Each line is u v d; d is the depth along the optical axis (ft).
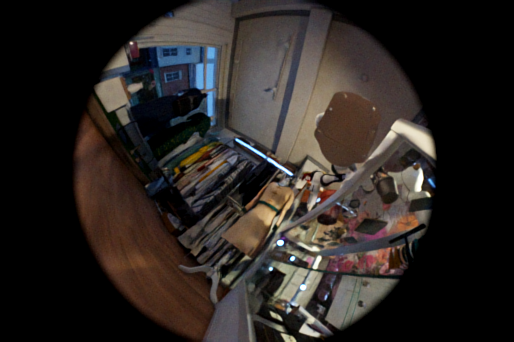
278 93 5.823
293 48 3.091
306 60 3.046
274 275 1.543
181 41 2.106
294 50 3.162
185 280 1.377
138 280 0.474
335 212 1.324
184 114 4.183
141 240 1.243
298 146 7.551
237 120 9.553
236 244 2.438
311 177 5.075
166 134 4.376
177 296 0.768
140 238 1.257
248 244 2.491
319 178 2.626
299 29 2.049
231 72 6.221
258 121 8.321
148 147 4.827
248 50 4.294
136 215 1.688
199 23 1.739
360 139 0.598
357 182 0.691
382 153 0.420
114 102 1.242
